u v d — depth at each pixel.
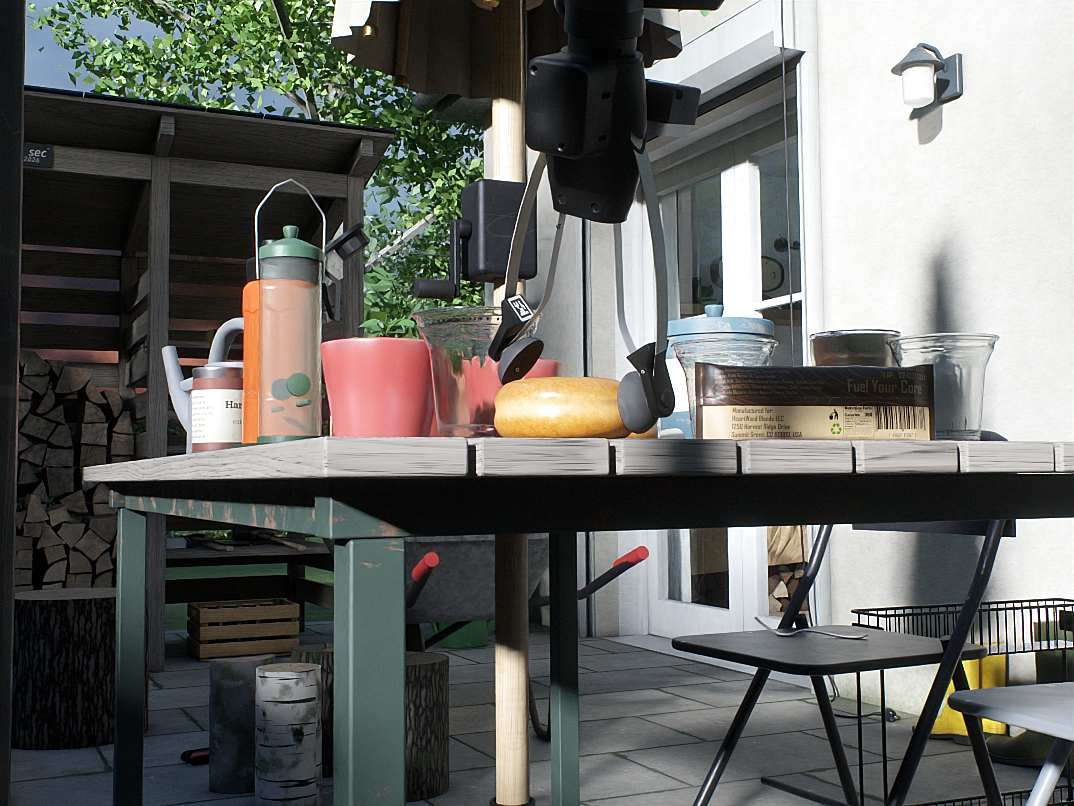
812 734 3.436
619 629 5.602
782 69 4.320
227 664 2.861
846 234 4.042
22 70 0.308
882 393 0.923
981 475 0.948
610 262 5.707
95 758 3.223
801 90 4.194
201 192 5.285
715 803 2.719
